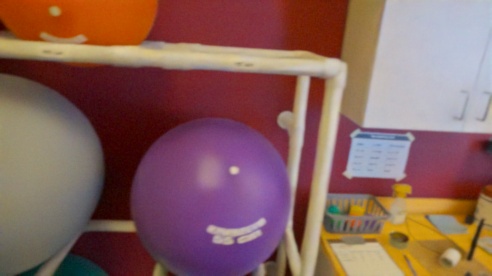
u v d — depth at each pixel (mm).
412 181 1614
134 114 1417
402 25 1061
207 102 1422
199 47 1128
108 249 1618
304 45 1375
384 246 1363
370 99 1132
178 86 1392
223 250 885
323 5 1330
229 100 1426
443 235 1466
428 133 1539
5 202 816
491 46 1103
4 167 815
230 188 881
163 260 946
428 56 1099
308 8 1330
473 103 1162
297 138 1247
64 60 792
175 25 1316
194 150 924
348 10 1338
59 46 779
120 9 803
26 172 846
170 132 1043
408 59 1098
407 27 1065
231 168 895
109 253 1625
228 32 1338
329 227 1415
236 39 1349
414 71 1112
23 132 865
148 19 908
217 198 868
